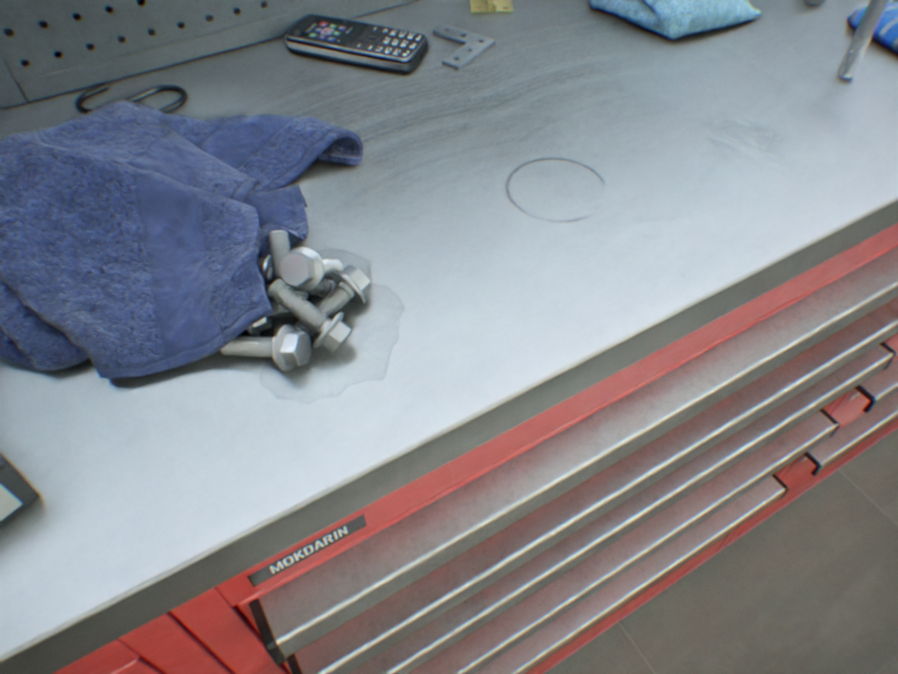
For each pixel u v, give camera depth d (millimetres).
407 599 483
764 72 612
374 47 601
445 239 466
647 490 641
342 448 360
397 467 366
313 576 400
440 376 391
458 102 577
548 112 568
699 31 661
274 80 597
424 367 395
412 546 412
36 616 304
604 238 468
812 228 476
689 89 592
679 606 1250
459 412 376
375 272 445
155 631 355
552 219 480
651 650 1201
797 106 576
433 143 538
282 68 611
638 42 646
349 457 357
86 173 402
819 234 472
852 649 1204
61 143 433
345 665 461
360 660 470
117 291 398
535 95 585
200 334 389
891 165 524
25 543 326
